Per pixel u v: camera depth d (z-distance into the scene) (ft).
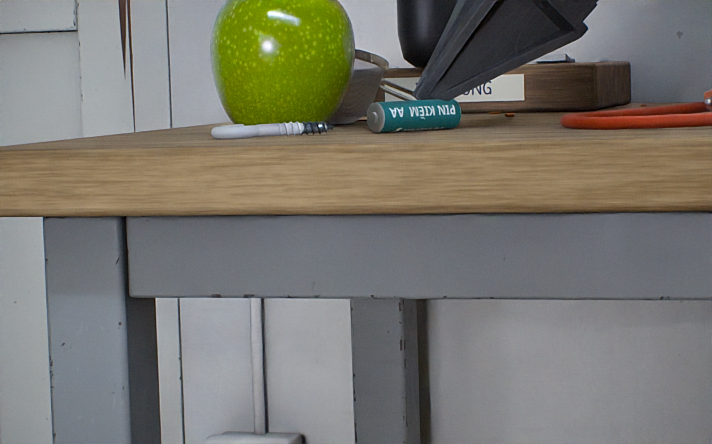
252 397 4.700
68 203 2.694
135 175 2.661
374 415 4.355
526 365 4.488
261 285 2.743
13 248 5.307
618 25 4.357
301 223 2.717
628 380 4.420
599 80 3.791
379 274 2.689
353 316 4.348
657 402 4.404
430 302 4.545
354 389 4.364
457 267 2.655
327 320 4.625
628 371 4.418
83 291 2.808
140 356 2.851
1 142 5.288
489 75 2.967
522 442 4.507
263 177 2.605
